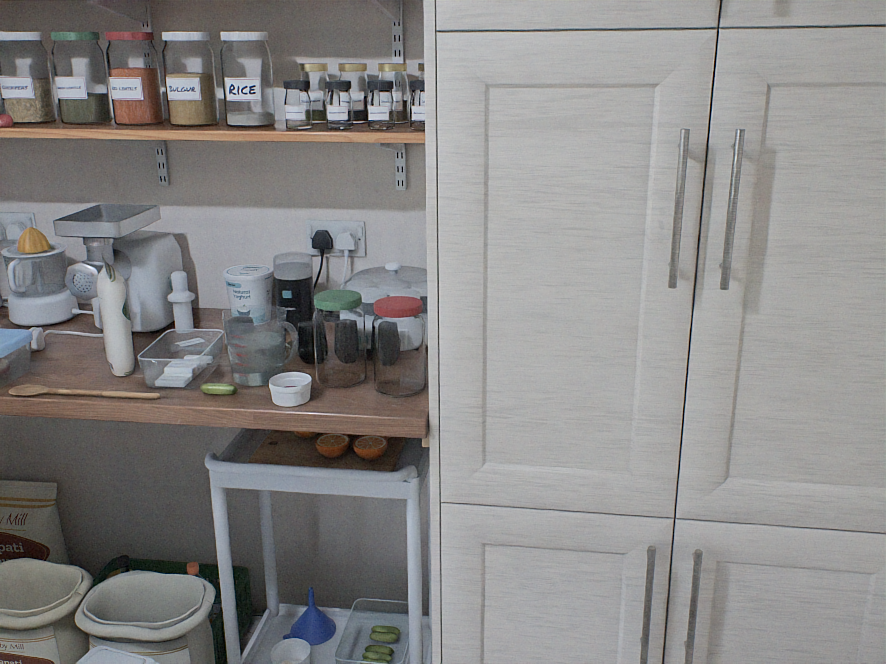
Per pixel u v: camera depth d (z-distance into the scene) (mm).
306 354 1837
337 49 2007
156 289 2029
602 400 1562
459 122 1438
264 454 1960
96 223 1865
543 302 1521
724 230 1432
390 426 1610
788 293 1456
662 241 1452
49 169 2201
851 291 1440
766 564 1612
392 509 2370
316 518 2413
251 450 2019
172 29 2047
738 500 1579
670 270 1426
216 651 2243
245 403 1669
